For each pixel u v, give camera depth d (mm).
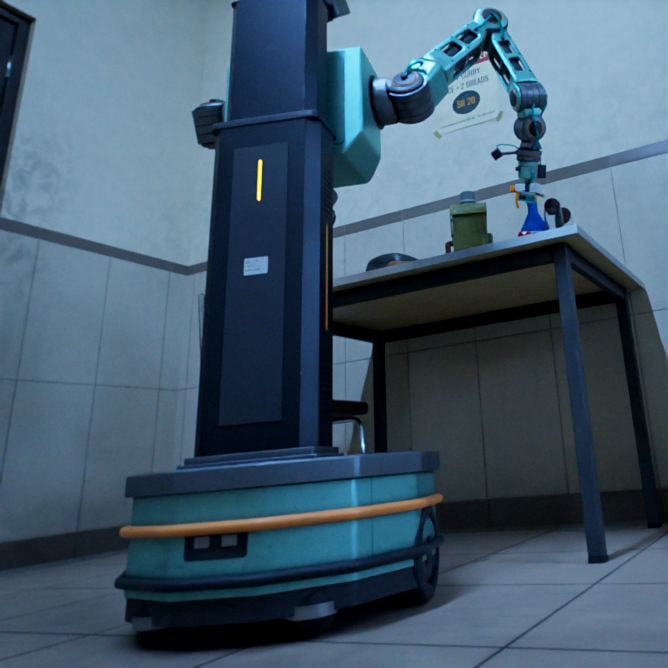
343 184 1566
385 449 2369
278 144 1283
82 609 1394
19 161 2564
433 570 1198
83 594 1604
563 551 1608
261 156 1279
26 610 1444
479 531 2212
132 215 2973
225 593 950
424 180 2722
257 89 1353
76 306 2649
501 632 911
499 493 2227
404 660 819
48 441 2444
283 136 1290
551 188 2459
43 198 2619
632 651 774
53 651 1035
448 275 1748
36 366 2461
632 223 2286
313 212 1244
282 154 1275
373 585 1026
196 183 3334
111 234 2857
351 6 3199
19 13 2716
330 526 1009
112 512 2605
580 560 1453
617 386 2156
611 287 1992
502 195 2542
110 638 1091
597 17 2577
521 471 2216
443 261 1702
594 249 1713
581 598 1077
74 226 2712
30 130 2629
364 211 2814
